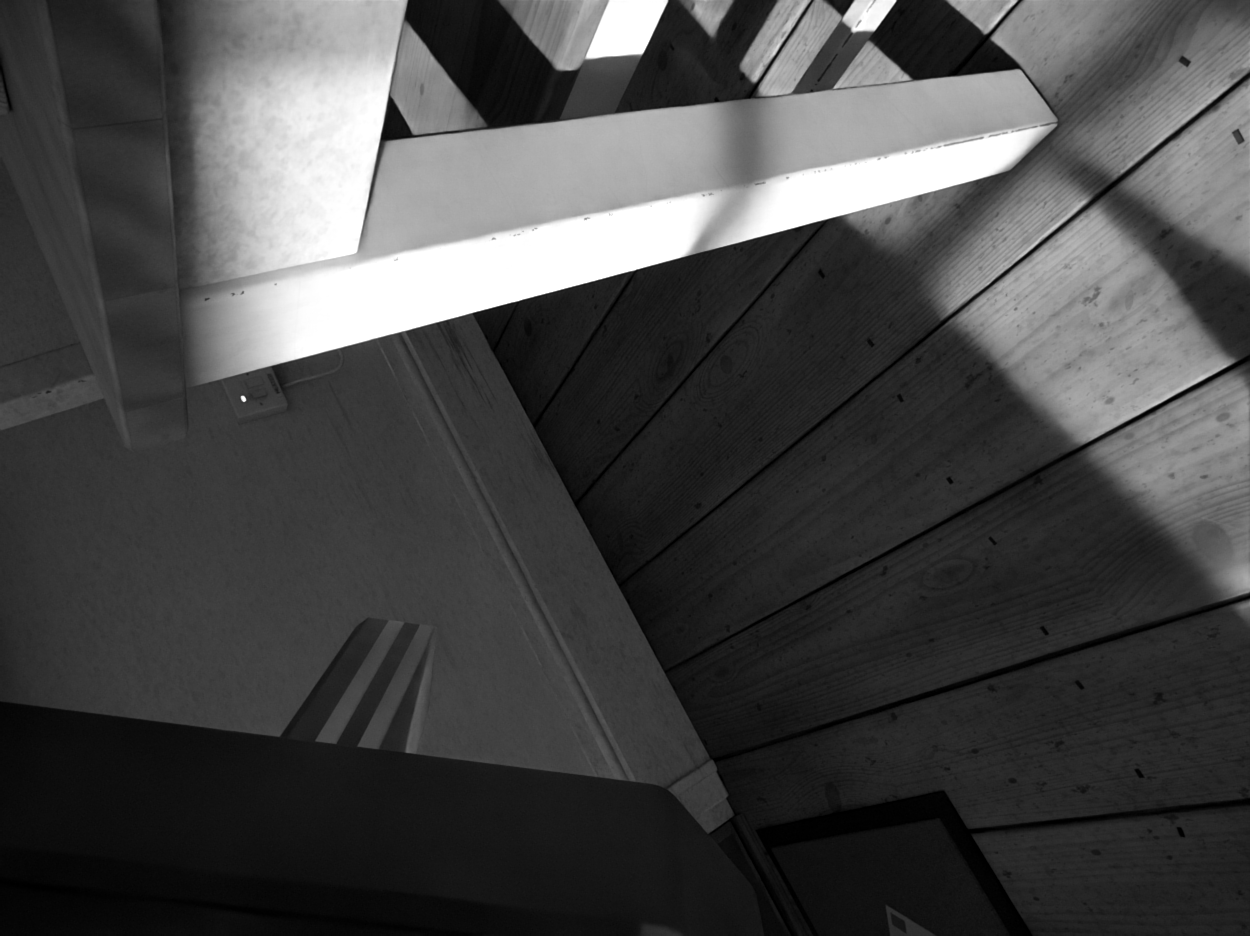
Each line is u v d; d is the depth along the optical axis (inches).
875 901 52.52
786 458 46.97
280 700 55.11
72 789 3.83
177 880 3.51
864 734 49.03
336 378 65.30
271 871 3.59
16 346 57.78
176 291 13.91
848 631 47.37
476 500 64.75
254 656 55.58
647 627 64.71
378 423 65.10
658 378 53.85
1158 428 31.08
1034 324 33.51
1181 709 33.69
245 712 54.11
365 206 15.92
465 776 4.29
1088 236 30.91
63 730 4.16
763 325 45.17
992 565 38.55
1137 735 35.54
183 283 15.26
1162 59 27.43
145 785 3.91
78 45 9.50
